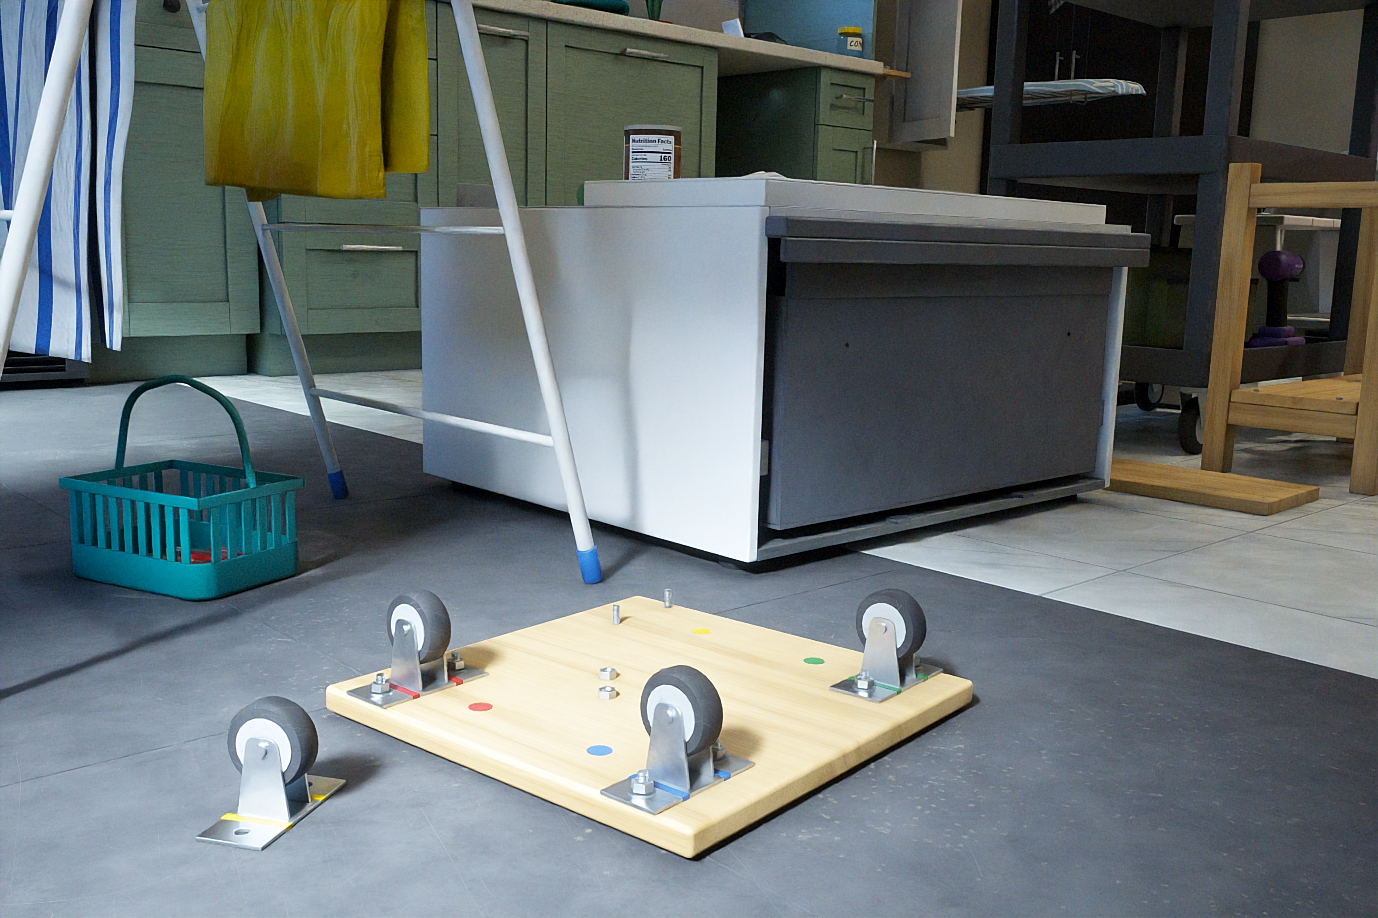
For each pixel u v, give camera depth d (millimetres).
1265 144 2027
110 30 922
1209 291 1991
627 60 3398
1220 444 1929
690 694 698
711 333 1244
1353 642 1091
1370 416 1768
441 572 1246
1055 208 1571
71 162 954
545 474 1470
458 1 1033
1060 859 686
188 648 999
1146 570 1324
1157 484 1724
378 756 800
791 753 765
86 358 963
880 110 4830
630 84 3417
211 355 2895
